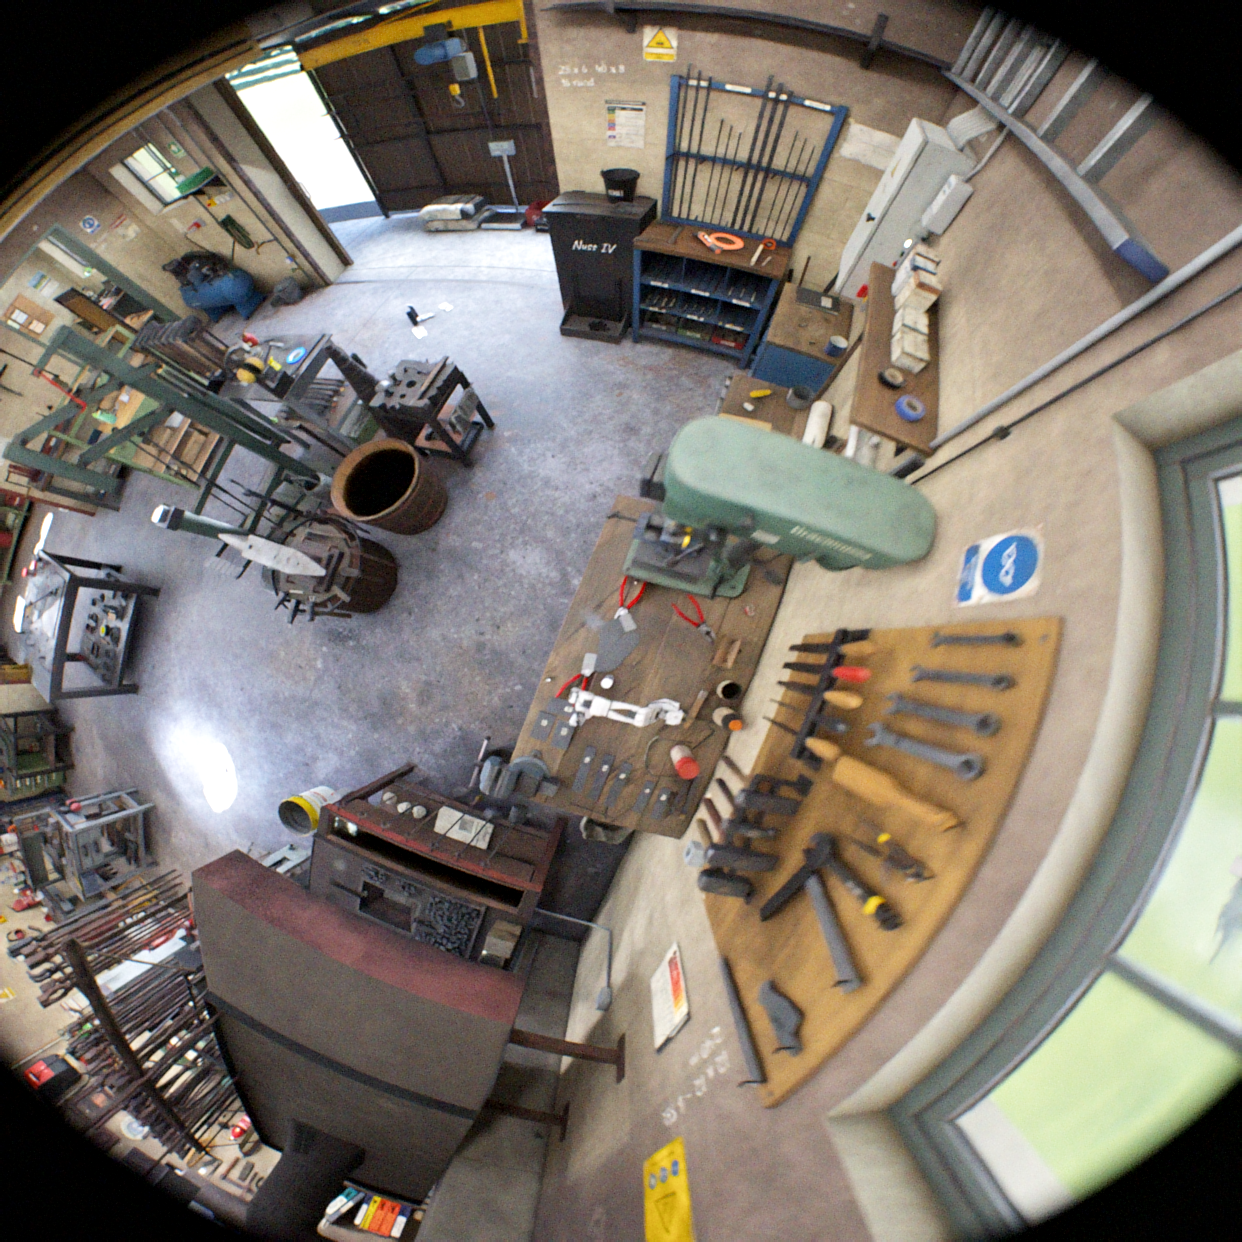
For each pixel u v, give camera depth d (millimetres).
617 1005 991
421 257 2466
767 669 1248
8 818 971
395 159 1768
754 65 507
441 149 1712
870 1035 263
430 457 2303
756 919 613
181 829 2103
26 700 1816
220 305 2179
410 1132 450
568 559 2255
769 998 422
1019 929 227
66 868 1224
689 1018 604
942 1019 219
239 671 2204
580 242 1642
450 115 1277
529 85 1092
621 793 1309
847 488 594
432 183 2127
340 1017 577
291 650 2216
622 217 1403
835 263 1590
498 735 2186
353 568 1824
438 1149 441
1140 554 253
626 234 1534
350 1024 571
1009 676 346
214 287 1906
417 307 2410
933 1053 214
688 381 2342
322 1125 433
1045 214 274
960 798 359
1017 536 413
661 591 1357
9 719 1599
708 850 655
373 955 767
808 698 860
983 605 455
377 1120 452
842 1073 246
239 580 2250
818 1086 253
